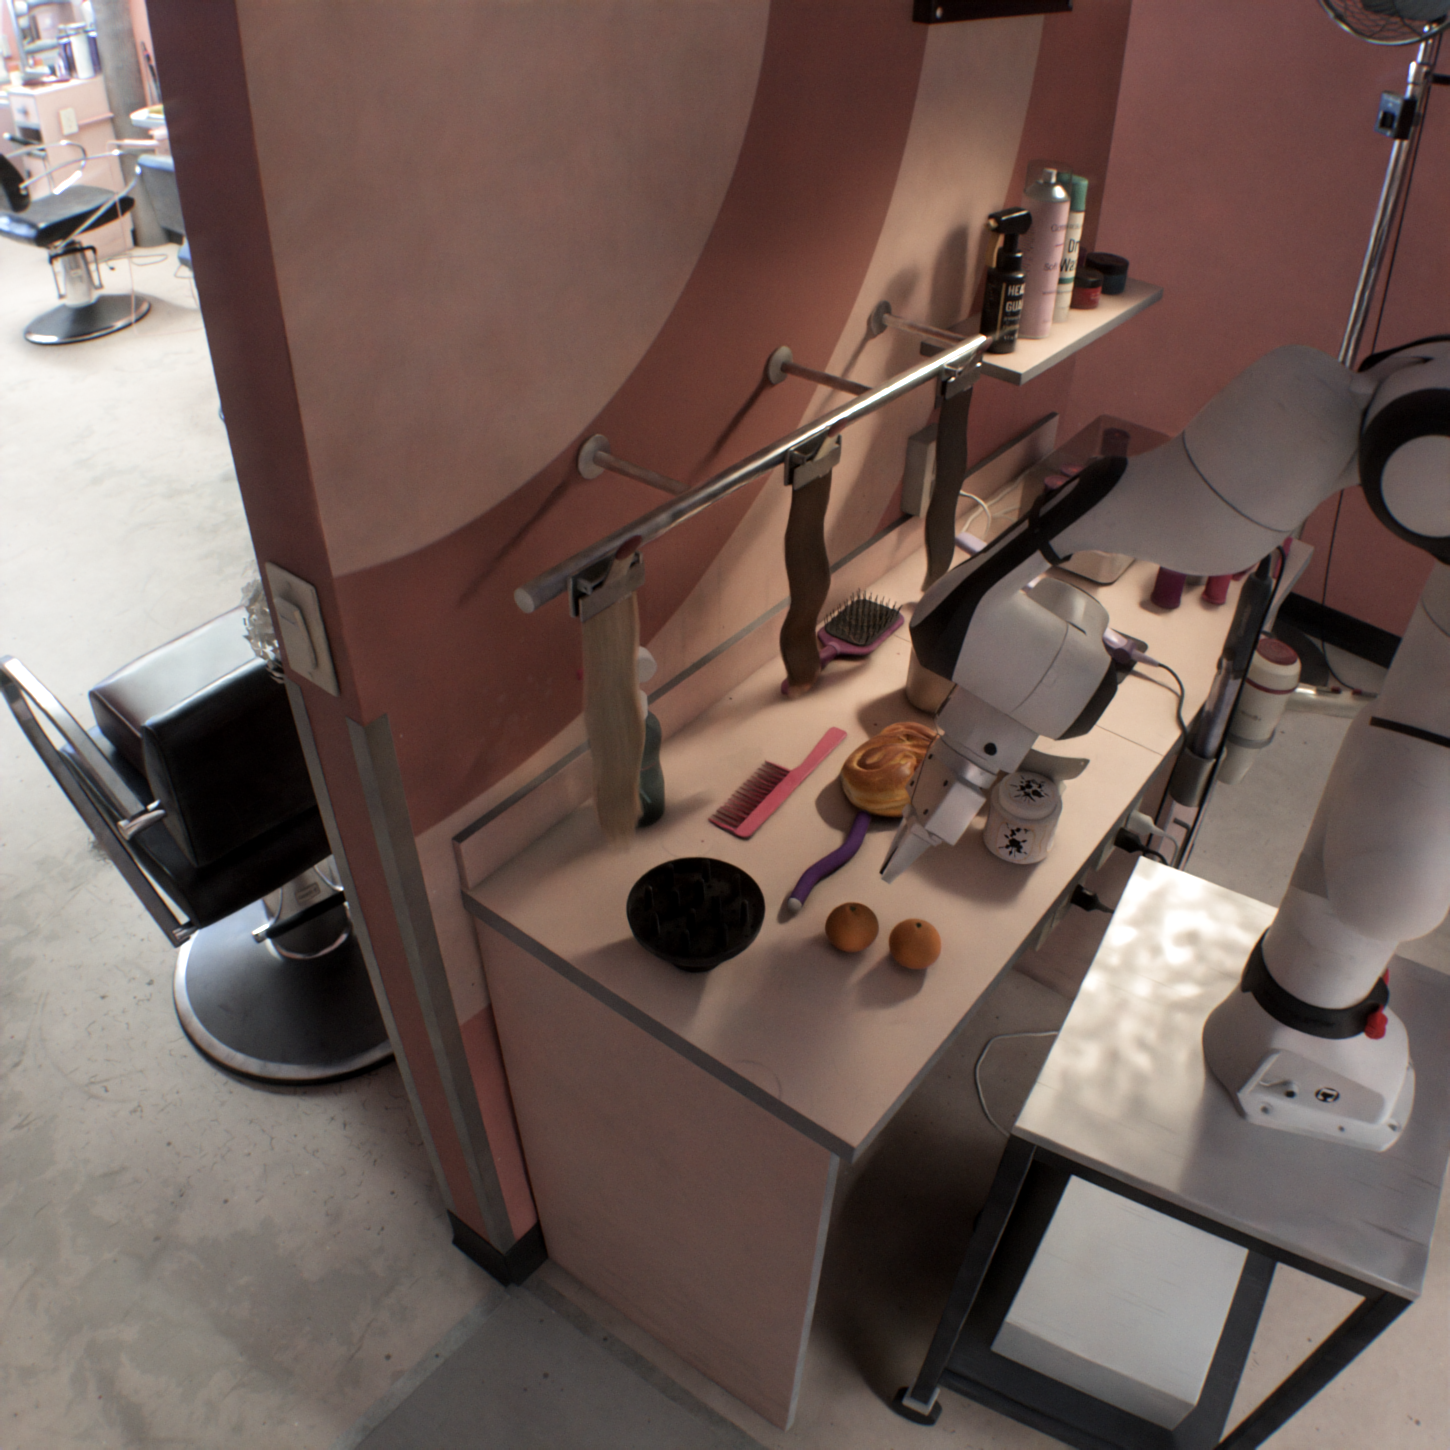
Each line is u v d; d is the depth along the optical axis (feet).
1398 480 2.234
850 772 4.401
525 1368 5.471
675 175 3.404
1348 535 9.764
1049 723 3.312
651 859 4.218
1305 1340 5.589
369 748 3.447
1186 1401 4.414
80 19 16.305
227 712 4.666
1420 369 2.321
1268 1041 3.449
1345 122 7.950
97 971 7.172
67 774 5.776
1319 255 8.652
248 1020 6.764
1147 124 8.913
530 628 3.819
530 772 4.152
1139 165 9.154
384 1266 5.838
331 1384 5.335
